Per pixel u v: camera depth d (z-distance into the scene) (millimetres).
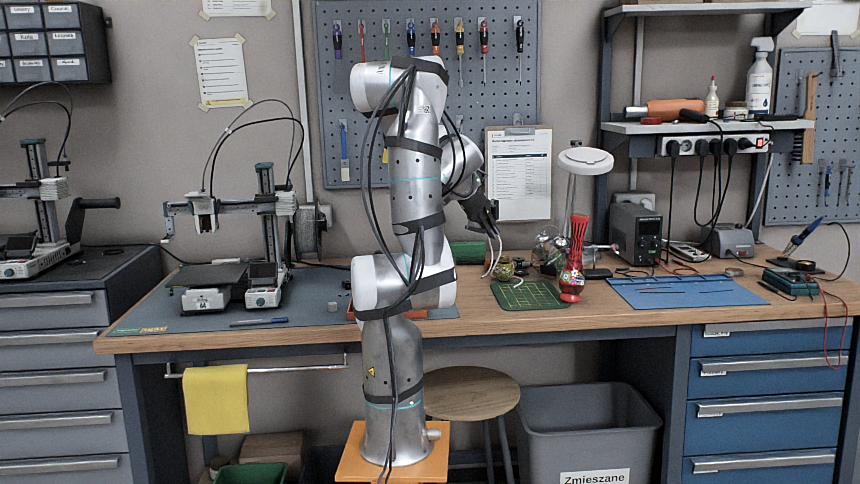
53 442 1846
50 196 1826
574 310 1654
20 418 1810
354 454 1367
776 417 1769
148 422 2017
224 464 2194
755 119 2031
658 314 1625
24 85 2035
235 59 2058
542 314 1632
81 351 1789
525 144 2123
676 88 2179
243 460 2146
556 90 2153
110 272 1821
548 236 1899
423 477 1282
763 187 2088
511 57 2103
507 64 2108
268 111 2105
